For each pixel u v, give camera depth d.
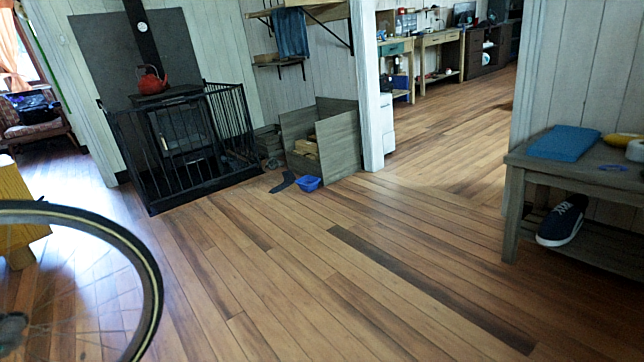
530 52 1.268
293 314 1.225
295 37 1.959
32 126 4.036
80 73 2.472
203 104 2.461
